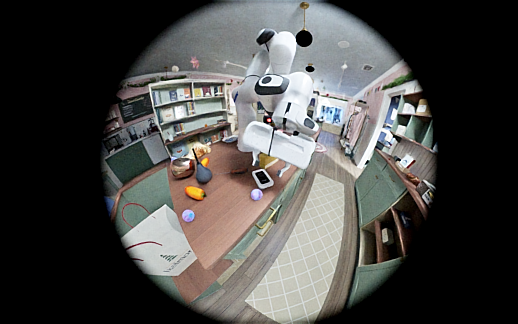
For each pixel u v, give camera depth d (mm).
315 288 350
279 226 950
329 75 2200
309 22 459
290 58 232
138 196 228
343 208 1083
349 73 1561
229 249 160
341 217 968
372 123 1584
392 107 1193
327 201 1223
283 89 201
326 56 1218
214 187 308
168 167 372
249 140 250
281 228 928
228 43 990
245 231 199
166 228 217
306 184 1545
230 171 361
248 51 1394
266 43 249
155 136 1482
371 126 1628
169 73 1264
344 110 4441
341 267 459
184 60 1076
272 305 257
